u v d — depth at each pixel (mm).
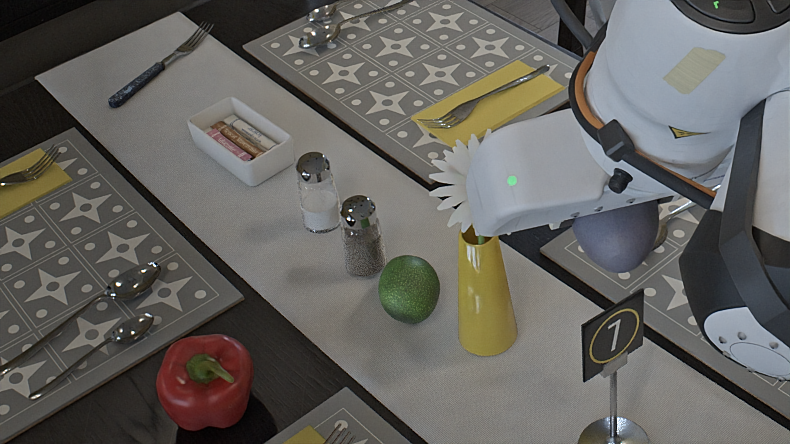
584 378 855
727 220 494
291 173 1225
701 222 520
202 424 906
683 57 505
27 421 917
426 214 1173
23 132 1274
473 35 1457
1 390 944
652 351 1020
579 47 1997
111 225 1138
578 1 1949
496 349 1008
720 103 529
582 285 1092
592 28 2885
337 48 1428
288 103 1333
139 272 1070
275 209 1174
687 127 551
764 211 493
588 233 746
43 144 1248
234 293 1063
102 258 1096
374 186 1209
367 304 1063
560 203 649
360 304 1062
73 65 1391
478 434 937
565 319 1052
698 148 584
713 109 533
